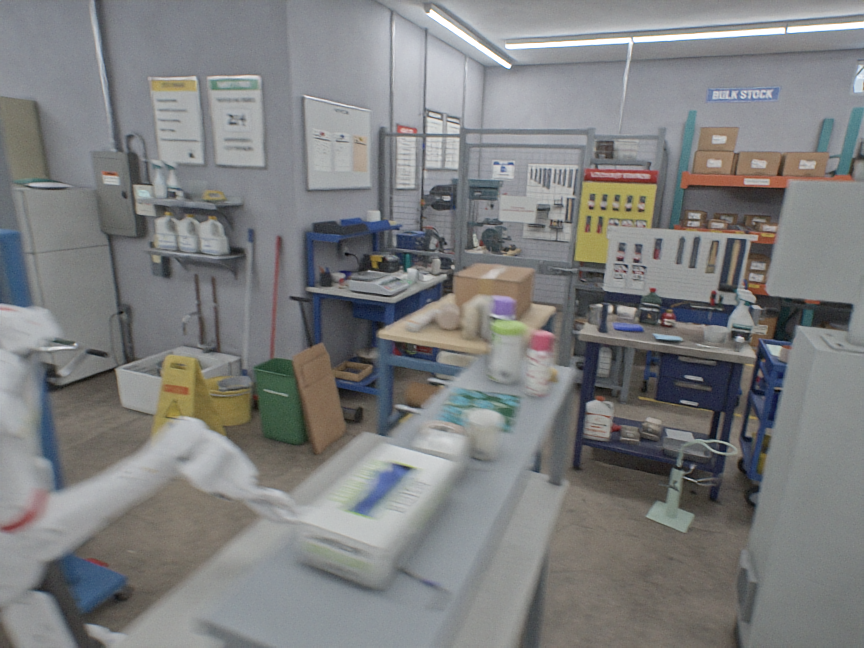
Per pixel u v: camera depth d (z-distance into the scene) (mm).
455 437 990
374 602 692
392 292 3790
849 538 1765
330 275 4033
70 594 1387
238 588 708
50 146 4558
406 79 5041
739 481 3380
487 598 1184
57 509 1071
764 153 5190
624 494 3189
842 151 4929
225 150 3898
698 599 2429
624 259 3474
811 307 2072
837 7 4254
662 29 4959
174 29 3818
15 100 4361
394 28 4716
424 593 709
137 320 4680
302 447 3577
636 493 3204
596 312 3329
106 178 4270
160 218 4297
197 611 1127
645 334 3193
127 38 3990
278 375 3473
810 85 5755
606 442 3393
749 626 2014
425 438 982
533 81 6759
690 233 3296
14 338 1103
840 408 1684
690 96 6173
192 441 1110
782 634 1921
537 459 2403
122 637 1064
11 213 2202
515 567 1278
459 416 1198
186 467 1091
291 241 3880
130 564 2514
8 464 997
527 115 6882
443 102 5890
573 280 4379
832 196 1916
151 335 4660
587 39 5238
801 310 6270
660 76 6237
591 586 2473
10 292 1893
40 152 4571
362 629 652
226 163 3922
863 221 1901
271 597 695
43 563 1283
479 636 1088
